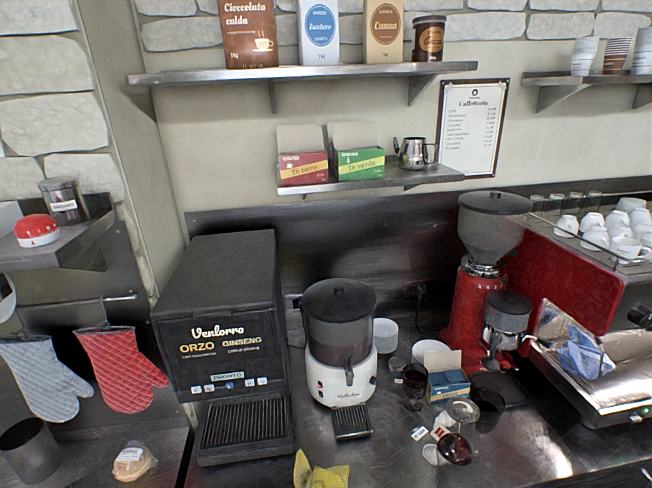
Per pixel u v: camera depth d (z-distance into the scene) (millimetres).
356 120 1065
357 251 1245
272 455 912
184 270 852
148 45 898
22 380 838
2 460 977
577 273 874
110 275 825
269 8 774
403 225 1228
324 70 772
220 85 972
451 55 1026
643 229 916
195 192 1086
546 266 982
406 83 1041
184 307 700
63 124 685
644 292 781
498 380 1114
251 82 947
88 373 932
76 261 696
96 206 751
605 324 805
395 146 1031
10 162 699
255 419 943
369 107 1055
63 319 855
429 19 837
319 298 978
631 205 1103
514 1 976
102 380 871
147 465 935
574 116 1160
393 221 1216
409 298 1356
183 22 892
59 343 881
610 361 965
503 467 870
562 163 1228
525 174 1225
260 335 743
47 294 821
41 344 803
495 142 1153
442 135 1118
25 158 700
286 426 925
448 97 1070
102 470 945
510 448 916
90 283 826
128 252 807
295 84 999
